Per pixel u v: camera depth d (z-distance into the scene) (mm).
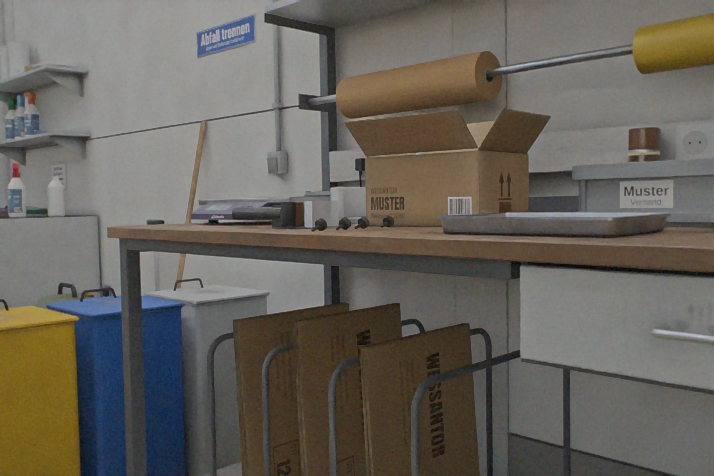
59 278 3530
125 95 3415
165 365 2245
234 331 1774
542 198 1787
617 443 1741
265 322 1819
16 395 1924
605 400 1758
